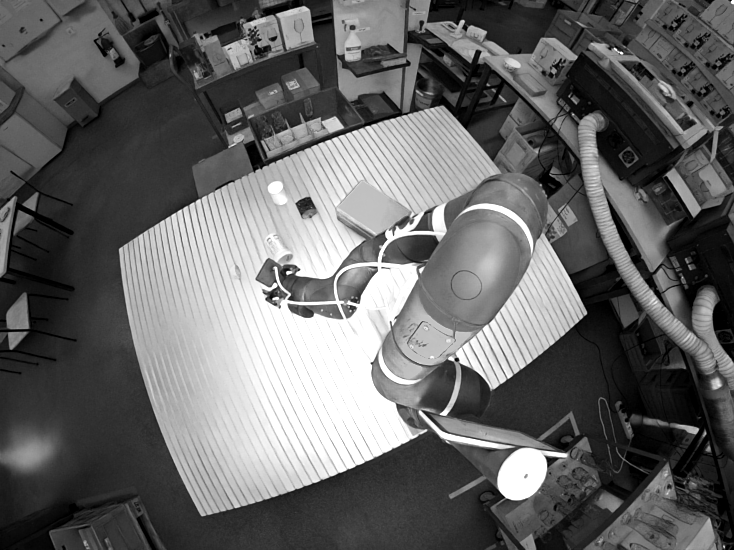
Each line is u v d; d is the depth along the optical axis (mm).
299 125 1439
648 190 1069
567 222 1611
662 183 965
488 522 1313
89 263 1832
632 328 1569
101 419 1460
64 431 1392
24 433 1329
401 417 831
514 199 269
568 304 956
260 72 2466
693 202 807
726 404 596
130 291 966
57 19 1321
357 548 1281
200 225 1063
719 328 722
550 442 1464
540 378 1601
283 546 1272
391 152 1149
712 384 660
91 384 1535
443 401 509
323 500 1390
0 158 1683
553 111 1219
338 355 911
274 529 1312
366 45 1285
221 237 1033
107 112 2452
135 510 1194
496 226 231
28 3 1021
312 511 1364
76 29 1540
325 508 1373
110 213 1975
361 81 1544
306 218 1053
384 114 1615
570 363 1622
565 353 1644
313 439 827
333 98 1497
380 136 1176
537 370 1618
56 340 1619
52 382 1507
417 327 329
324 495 1401
